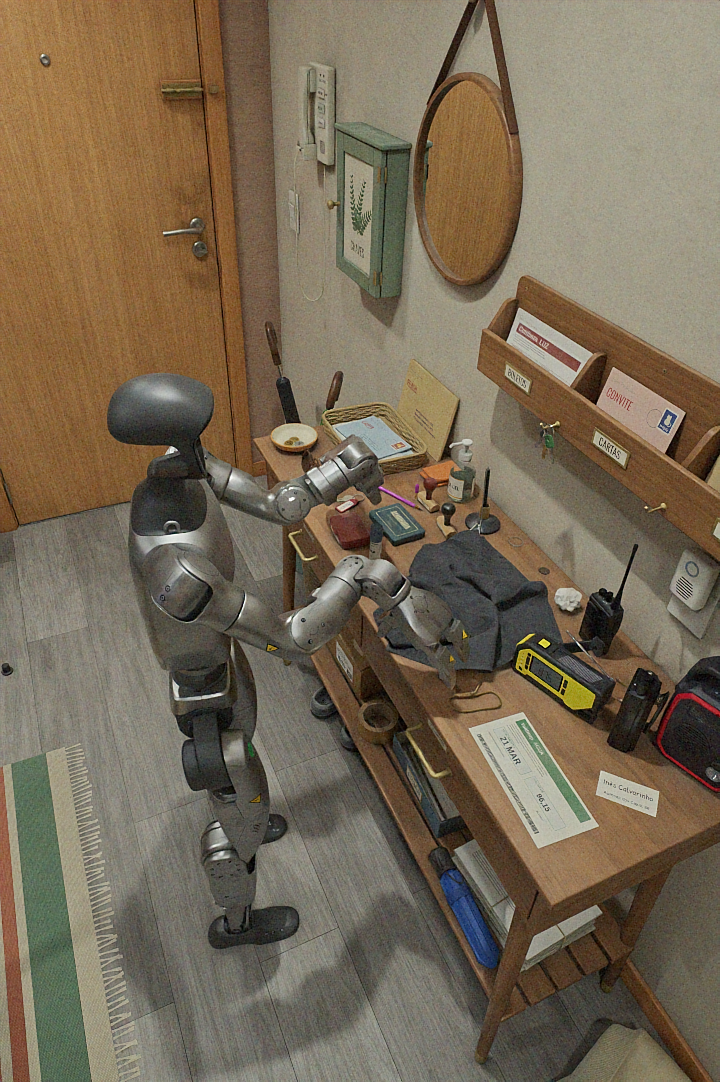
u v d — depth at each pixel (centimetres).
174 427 93.0
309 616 104.8
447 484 169.7
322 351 242.9
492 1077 147.3
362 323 208.2
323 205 213.6
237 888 148.2
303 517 123.0
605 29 106.1
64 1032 151.0
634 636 132.1
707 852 128.0
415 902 173.9
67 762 200.9
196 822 188.2
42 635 237.3
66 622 242.1
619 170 109.8
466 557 147.3
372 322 201.9
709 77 93.0
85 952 163.0
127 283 245.2
